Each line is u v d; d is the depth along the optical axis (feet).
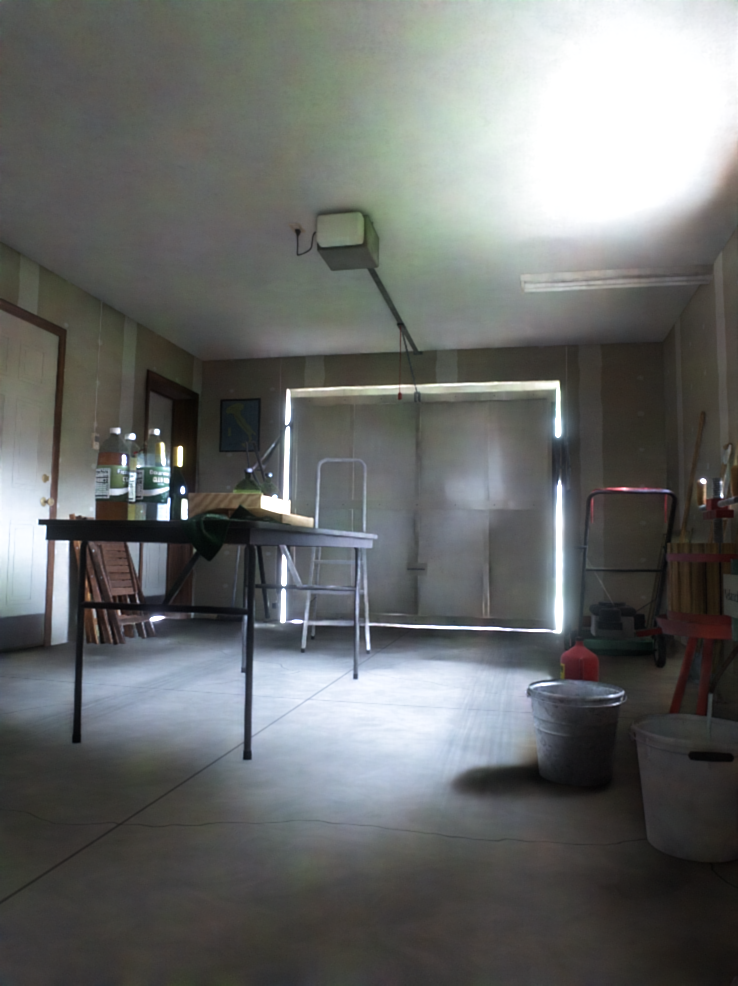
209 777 6.765
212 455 22.452
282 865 4.886
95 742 7.858
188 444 22.152
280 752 7.667
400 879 4.703
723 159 10.477
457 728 8.841
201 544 7.025
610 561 19.637
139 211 12.572
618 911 4.269
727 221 12.478
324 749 7.818
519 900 4.419
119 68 8.692
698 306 15.649
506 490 20.531
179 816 5.746
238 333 19.834
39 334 15.011
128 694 10.480
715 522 8.227
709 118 9.473
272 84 9.015
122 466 7.874
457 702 10.378
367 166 10.997
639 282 14.741
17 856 4.875
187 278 15.769
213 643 16.313
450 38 8.114
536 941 3.933
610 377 20.038
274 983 3.507
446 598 20.647
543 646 16.686
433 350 21.201
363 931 4.031
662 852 5.138
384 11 7.706
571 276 14.985
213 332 19.766
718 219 12.417
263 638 17.409
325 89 9.108
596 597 19.639
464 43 8.192
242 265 15.007
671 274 14.614
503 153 10.542
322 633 18.673
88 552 15.843
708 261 14.251
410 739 8.294
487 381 20.780
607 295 16.352
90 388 16.833
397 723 9.062
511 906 4.341
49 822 5.517
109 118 9.757
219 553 22.133
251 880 4.646
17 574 14.336
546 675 12.740
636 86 8.869
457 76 8.797
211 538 7.019
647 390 19.792
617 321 18.184
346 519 21.479
